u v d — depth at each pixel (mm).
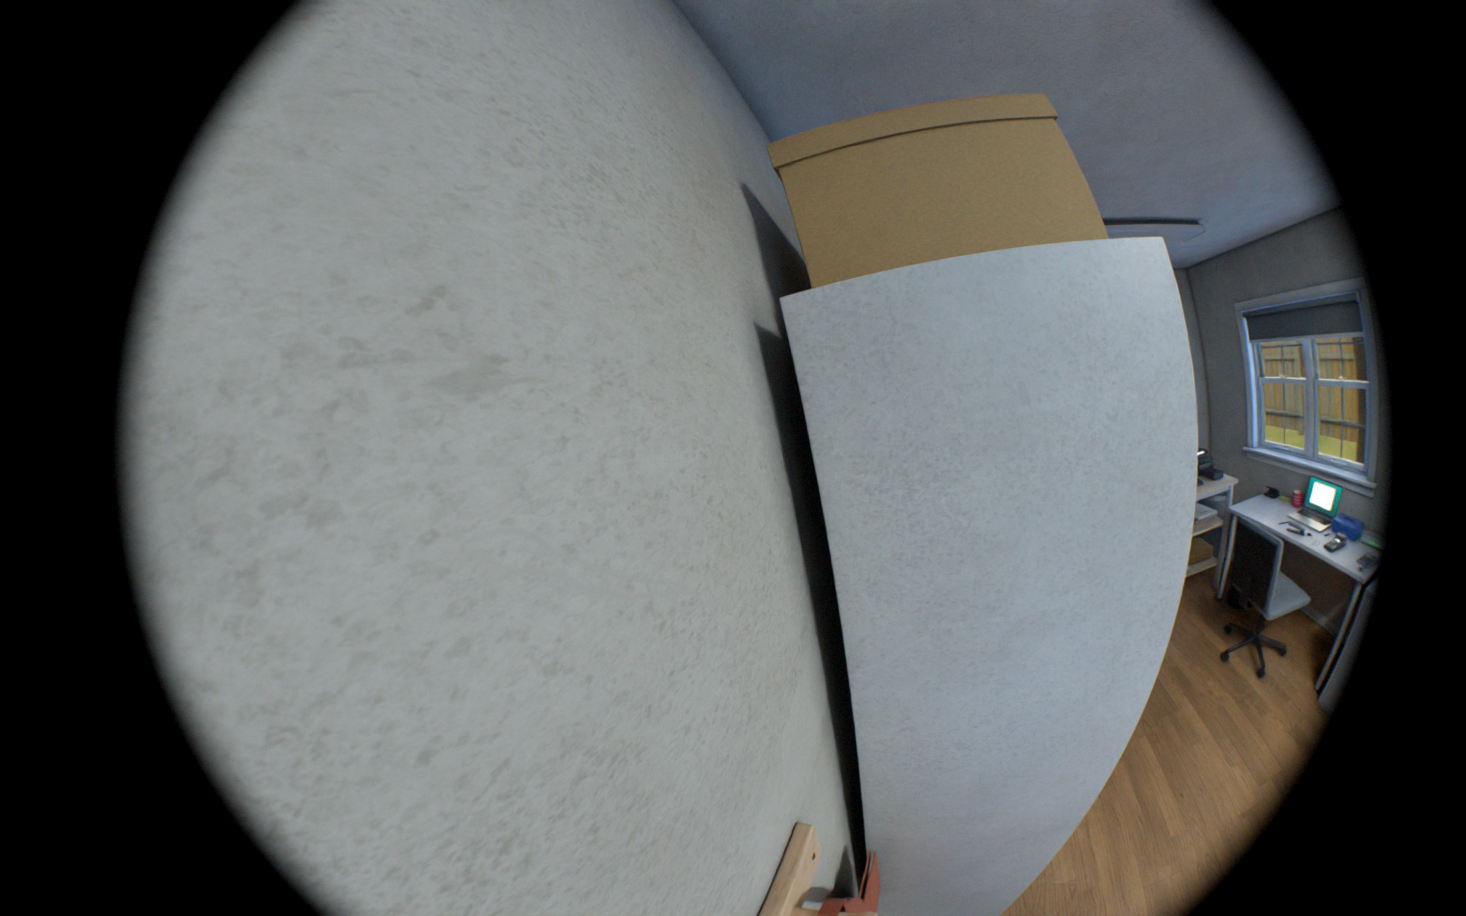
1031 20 227
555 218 112
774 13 308
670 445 168
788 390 373
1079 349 202
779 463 309
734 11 298
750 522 236
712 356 224
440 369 72
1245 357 1030
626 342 148
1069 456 217
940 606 271
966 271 227
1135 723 191
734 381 249
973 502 251
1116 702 204
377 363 55
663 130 200
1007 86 424
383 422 57
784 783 208
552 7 88
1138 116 345
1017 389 227
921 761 295
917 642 282
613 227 146
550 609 93
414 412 65
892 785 313
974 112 228
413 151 54
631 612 124
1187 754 479
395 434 59
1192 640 1015
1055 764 233
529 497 95
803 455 386
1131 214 890
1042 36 254
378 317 55
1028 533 236
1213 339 1367
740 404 252
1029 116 205
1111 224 1000
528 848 50
